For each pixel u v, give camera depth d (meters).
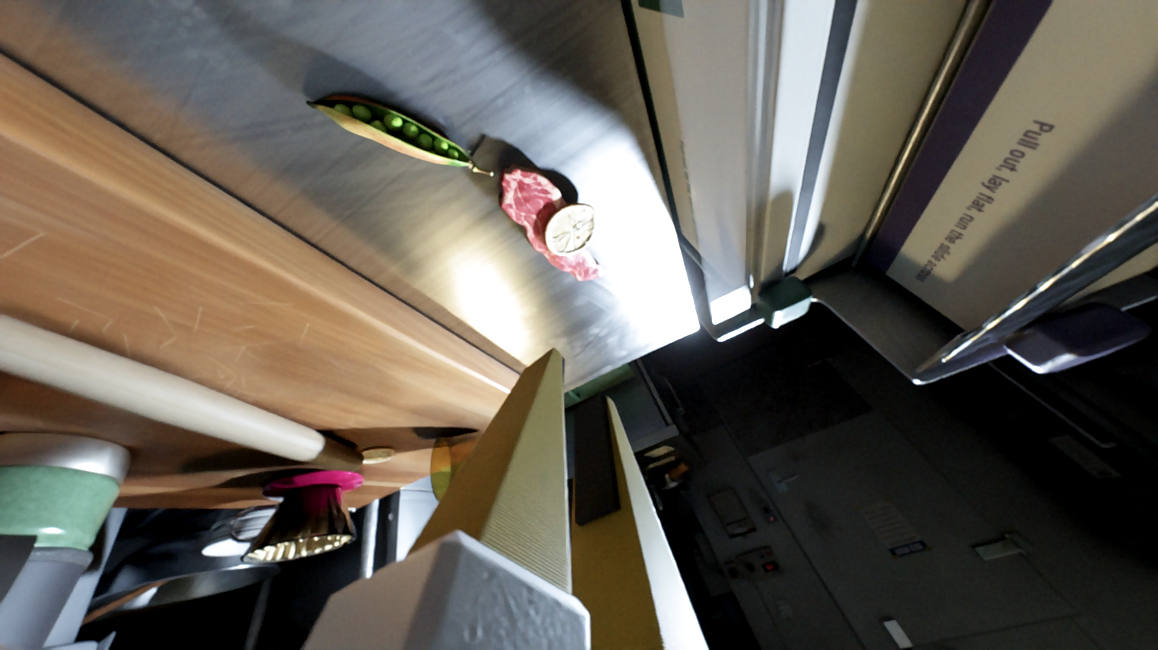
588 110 0.201
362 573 0.590
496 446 0.052
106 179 0.137
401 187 0.208
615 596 0.052
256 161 0.177
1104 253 0.097
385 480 0.500
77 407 0.227
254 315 0.205
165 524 0.487
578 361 0.449
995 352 0.180
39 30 0.127
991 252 0.149
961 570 1.943
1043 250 0.132
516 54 0.171
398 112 0.172
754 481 2.642
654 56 0.176
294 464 0.379
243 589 0.786
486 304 0.313
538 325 0.361
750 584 2.368
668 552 0.060
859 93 0.132
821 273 0.243
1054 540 1.859
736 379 3.042
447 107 0.181
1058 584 1.789
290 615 0.676
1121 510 1.605
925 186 0.161
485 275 0.284
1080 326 0.141
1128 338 0.134
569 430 1.340
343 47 0.152
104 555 0.375
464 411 0.386
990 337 0.148
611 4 0.165
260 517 0.480
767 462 2.635
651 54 0.178
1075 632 1.701
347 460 0.358
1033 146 0.119
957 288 0.173
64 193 0.135
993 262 0.151
